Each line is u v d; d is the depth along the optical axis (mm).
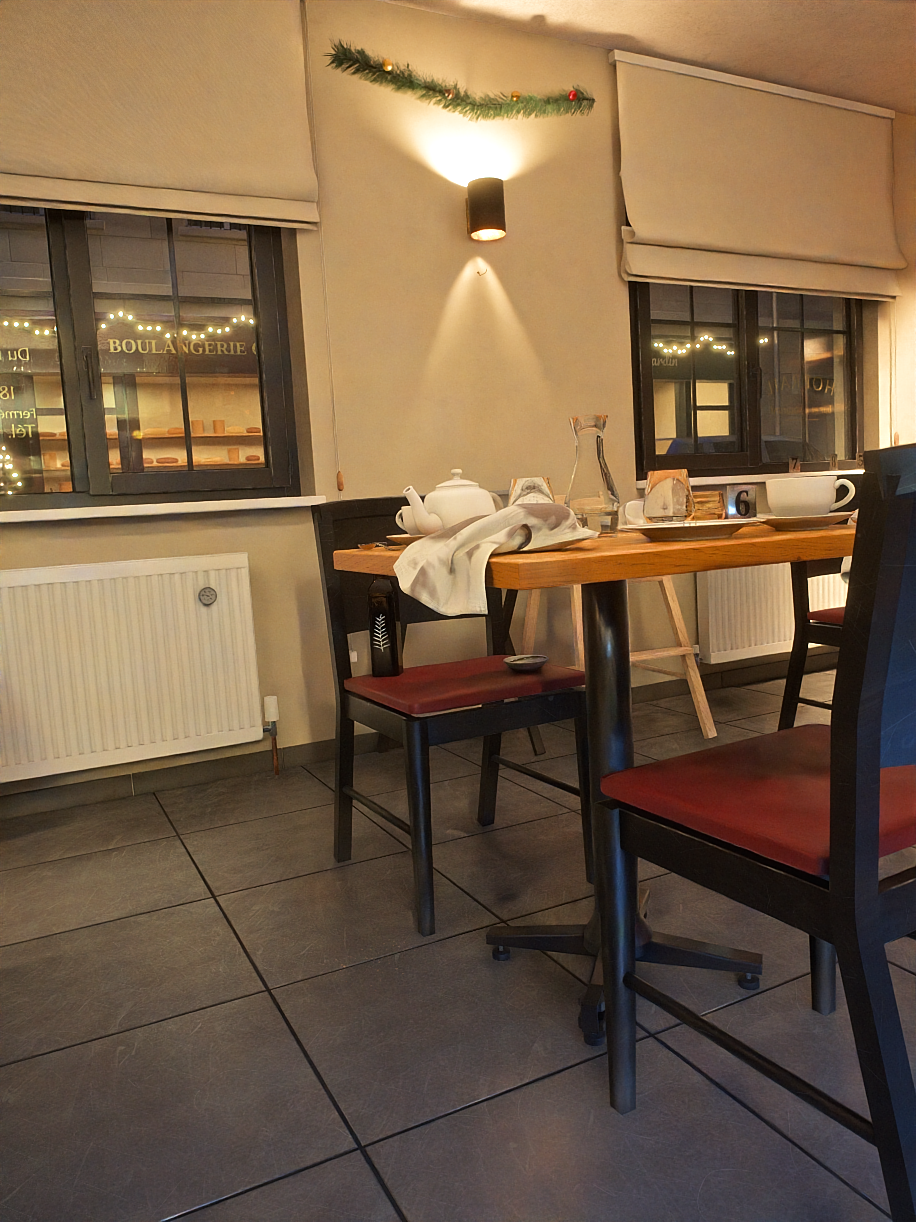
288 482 2947
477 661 2055
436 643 3195
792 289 3752
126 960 1708
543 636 3393
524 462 3301
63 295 2627
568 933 1571
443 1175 1104
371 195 2966
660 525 1366
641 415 3568
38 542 2597
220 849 2266
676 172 3447
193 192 2659
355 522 2078
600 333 3407
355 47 2836
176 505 2657
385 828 2349
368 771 2882
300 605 2962
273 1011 1500
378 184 2974
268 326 2880
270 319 2881
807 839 905
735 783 1071
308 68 2831
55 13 2468
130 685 2645
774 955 1583
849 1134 1129
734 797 1027
